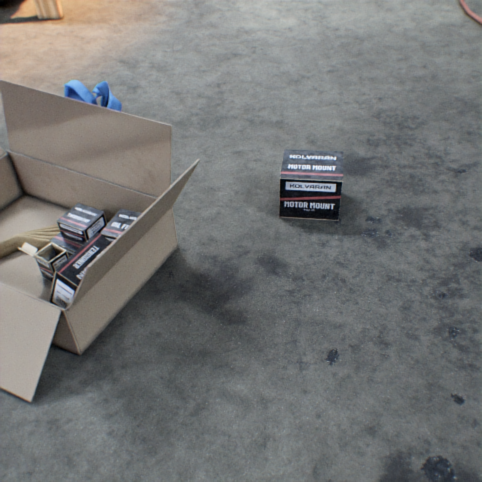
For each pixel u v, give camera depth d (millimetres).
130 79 1880
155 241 1167
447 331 1060
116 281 1083
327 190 1252
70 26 2218
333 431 921
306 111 1681
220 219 1329
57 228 1259
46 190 1371
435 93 1718
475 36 1984
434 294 1128
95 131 1197
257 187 1416
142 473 884
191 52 2016
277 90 1785
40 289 1178
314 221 1308
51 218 1350
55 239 1231
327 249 1236
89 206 1326
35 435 941
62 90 1837
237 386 988
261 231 1290
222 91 1796
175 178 1459
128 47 2064
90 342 1069
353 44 2000
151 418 951
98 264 895
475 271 1170
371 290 1142
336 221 1305
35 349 981
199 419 945
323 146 1539
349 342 1049
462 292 1130
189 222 1325
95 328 1069
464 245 1228
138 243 1111
